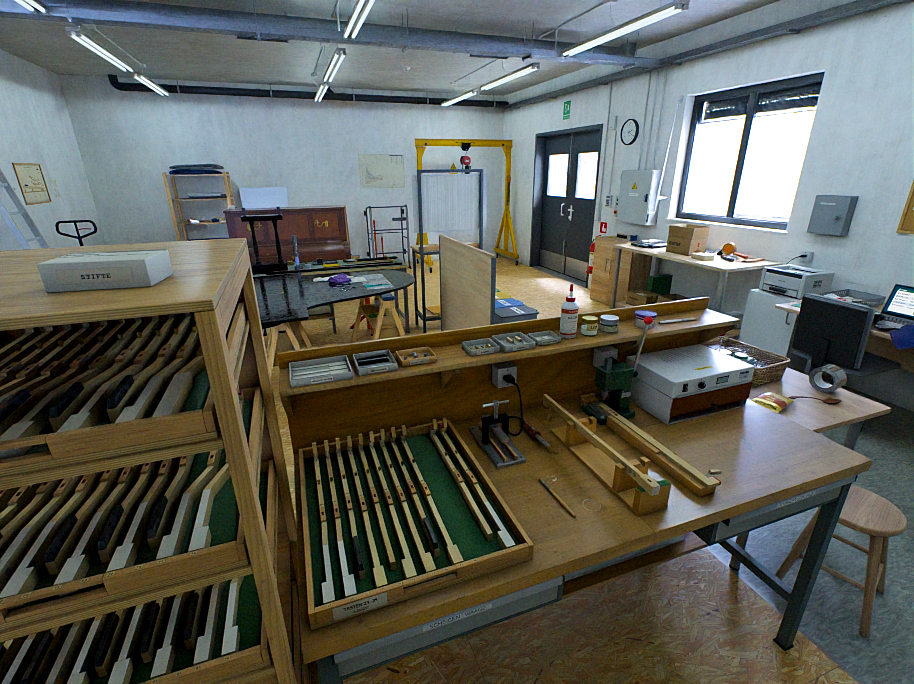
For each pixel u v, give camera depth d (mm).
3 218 4459
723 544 1913
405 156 8352
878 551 1699
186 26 3474
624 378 1607
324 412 1447
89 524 763
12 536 763
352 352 1419
